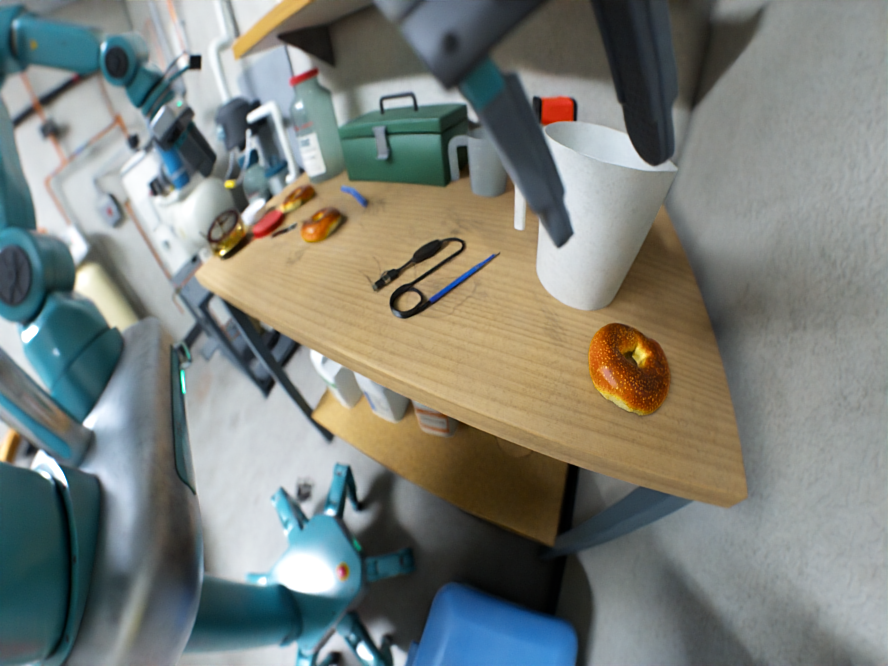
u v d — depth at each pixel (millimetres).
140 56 158
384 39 551
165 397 211
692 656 148
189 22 595
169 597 105
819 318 102
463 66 56
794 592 69
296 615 560
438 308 338
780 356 152
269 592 536
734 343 238
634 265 353
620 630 312
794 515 95
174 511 145
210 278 494
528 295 335
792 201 133
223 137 716
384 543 928
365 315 345
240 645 350
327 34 570
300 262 451
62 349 126
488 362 283
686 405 217
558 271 299
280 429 1255
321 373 937
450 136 515
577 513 785
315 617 576
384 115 563
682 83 338
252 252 521
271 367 813
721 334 270
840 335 77
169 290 1491
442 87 59
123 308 1011
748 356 206
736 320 238
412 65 579
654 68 61
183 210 805
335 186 666
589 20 364
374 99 679
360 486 1070
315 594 616
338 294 379
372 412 1031
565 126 282
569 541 569
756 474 158
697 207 359
